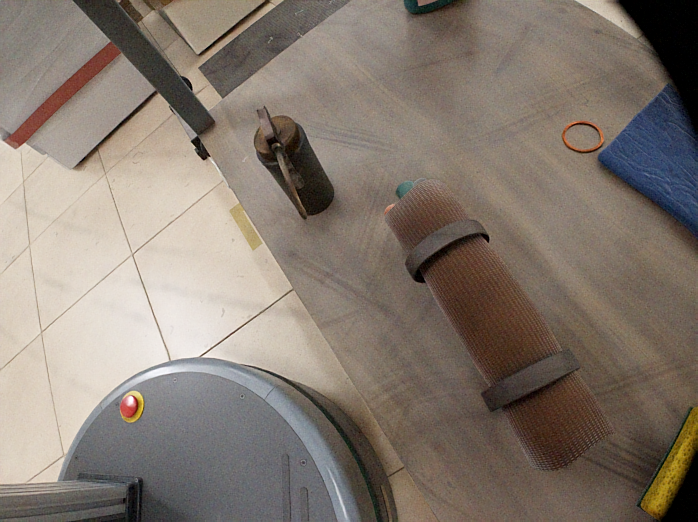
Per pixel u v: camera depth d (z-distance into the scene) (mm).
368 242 455
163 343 923
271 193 543
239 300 872
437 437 357
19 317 1220
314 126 552
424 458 356
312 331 773
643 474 274
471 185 426
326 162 521
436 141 462
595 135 382
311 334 772
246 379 509
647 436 283
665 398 285
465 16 509
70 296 1135
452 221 352
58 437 968
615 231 346
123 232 1127
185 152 1132
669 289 310
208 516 465
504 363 297
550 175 391
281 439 461
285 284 836
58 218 1312
